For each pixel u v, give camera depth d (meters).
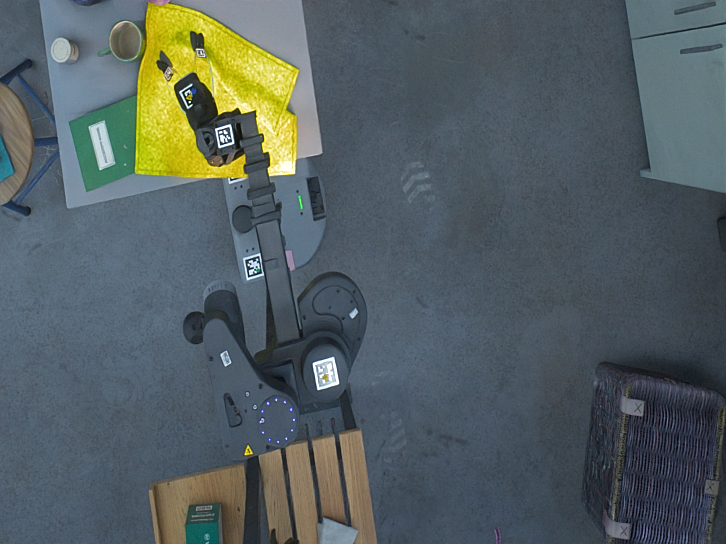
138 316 2.656
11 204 2.471
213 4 1.938
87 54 1.935
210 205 2.664
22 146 2.210
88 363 2.652
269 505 2.206
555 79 2.674
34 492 2.642
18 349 2.653
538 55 2.676
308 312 1.428
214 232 2.662
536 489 2.642
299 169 2.507
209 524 2.047
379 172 2.667
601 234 2.662
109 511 2.641
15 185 2.207
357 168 2.667
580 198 2.665
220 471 2.149
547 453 2.645
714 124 2.141
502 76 2.674
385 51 2.676
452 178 2.666
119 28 1.886
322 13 2.679
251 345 2.653
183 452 2.645
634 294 2.657
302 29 1.936
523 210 2.664
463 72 2.674
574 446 2.646
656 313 2.656
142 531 2.639
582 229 2.662
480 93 2.673
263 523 2.640
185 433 2.647
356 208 2.664
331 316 1.427
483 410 2.648
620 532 2.371
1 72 2.674
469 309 2.656
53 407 2.649
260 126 1.928
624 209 2.664
